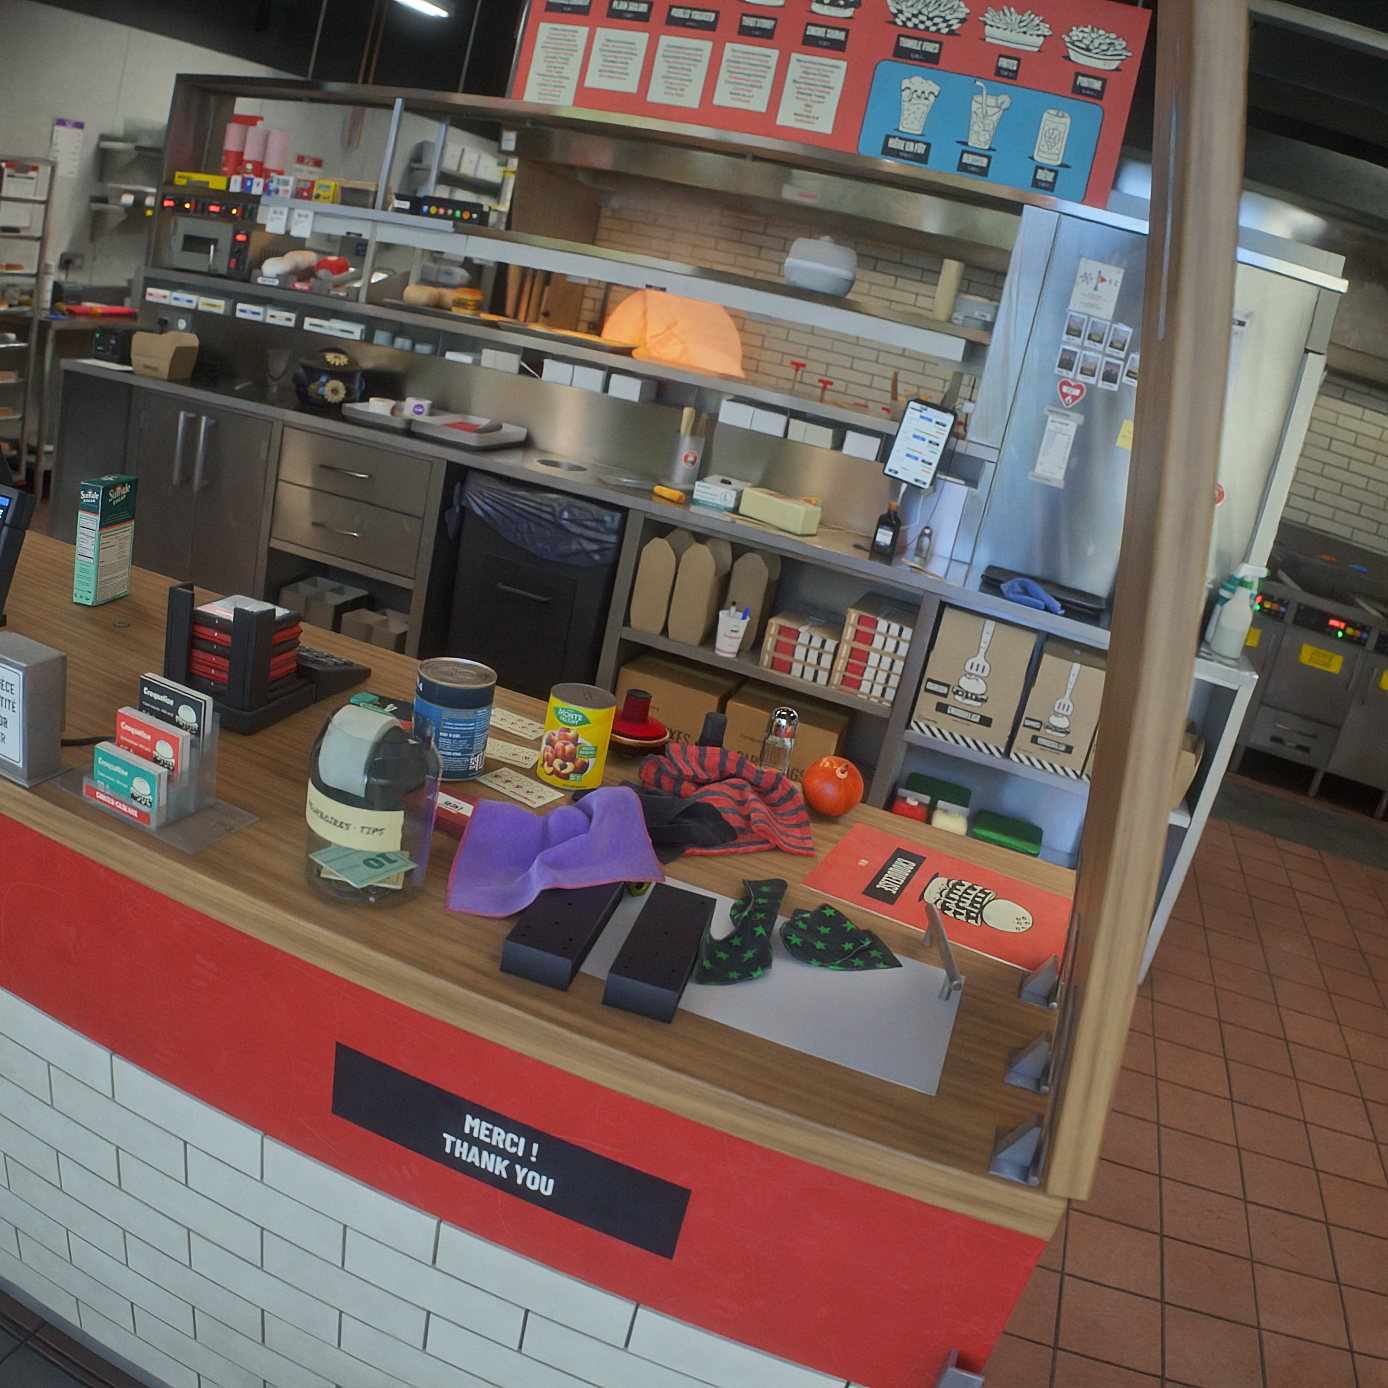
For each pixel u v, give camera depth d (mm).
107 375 3631
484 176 8751
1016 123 3003
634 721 1456
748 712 3305
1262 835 4524
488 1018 941
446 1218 1028
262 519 3583
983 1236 867
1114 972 719
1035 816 3477
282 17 6161
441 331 3881
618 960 976
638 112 3293
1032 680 3124
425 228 3889
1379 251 4193
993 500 3290
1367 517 5448
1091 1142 753
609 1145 947
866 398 6057
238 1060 1056
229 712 1277
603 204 5987
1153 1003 3051
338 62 6963
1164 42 836
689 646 3281
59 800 1051
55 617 1481
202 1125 1105
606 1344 1020
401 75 7651
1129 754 683
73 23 4888
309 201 3638
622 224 6182
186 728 1082
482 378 3639
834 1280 919
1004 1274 871
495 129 9097
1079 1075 743
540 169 5418
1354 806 5196
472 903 1068
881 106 3095
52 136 5073
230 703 1275
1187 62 594
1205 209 592
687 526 3187
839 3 3044
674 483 3419
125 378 3611
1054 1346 1829
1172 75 728
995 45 2958
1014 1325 1862
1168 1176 2335
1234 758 5234
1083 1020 734
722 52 3176
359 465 3434
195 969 1041
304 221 3670
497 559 3417
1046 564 3291
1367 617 4836
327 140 7180
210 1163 1118
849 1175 880
